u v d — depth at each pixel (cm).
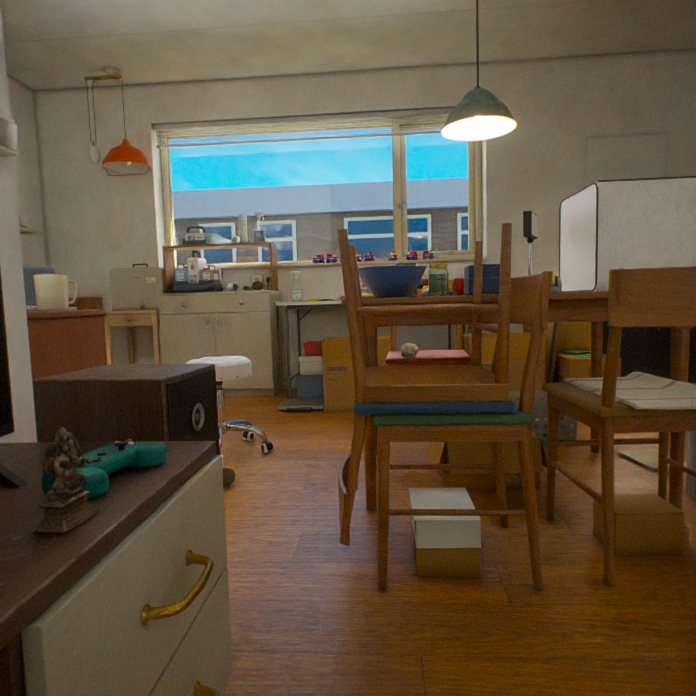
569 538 159.5
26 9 326.4
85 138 448.5
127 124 444.8
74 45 372.6
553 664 105.2
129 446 72.9
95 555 49.7
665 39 389.3
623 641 111.6
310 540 163.3
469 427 129.1
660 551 148.0
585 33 376.8
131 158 402.1
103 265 457.5
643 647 109.5
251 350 413.7
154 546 60.2
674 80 409.8
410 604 127.4
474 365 163.0
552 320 173.5
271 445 259.9
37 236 448.2
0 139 104.1
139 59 396.4
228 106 437.1
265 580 140.4
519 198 426.5
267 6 330.9
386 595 131.6
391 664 106.6
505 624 118.5
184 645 68.3
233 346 414.5
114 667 50.9
